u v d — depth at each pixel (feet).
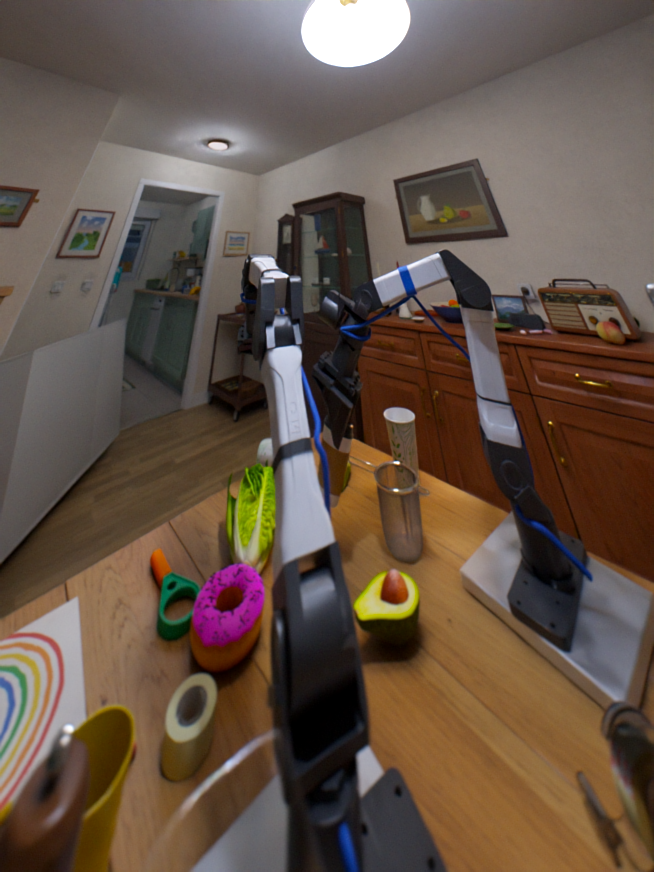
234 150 11.134
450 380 4.528
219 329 10.113
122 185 9.859
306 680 0.768
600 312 3.949
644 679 1.046
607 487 3.161
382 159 8.962
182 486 5.512
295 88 7.379
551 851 0.753
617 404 3.310
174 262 18.153
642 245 4.510
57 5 4.890
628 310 3.957
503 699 1.016
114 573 1.483
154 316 13.107
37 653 1.176
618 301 3.860
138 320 14.489
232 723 0.982
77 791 0.546
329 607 0.863
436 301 6.364
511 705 1.001
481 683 1.056
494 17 5.415
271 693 0.774
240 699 1.036
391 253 7.574
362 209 8.666
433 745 0.924
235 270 11.415
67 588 1.420
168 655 1.160
